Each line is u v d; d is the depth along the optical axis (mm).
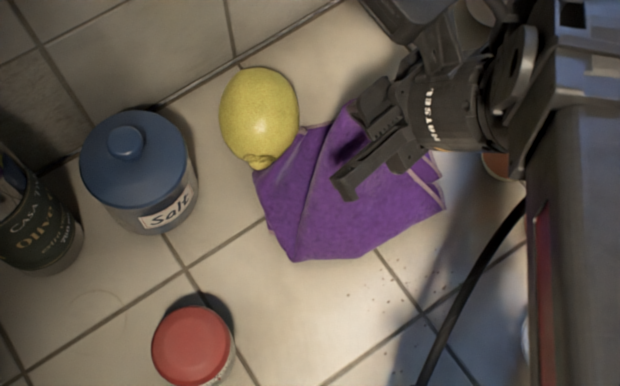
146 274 637
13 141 609
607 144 252
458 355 614
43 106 593
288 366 609
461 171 674
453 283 636
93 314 624
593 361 211
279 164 633
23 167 559
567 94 258
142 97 668
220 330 559
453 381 606
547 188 261
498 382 606
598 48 265
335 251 618
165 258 642
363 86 706
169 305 627
